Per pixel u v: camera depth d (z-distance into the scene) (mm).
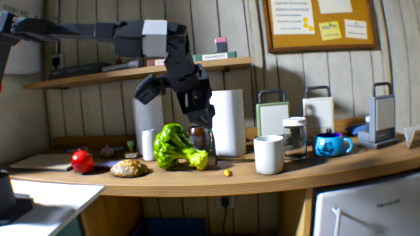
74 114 1190
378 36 994
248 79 1082
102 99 1166
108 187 650
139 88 479
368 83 1015
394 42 983
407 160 547
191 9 1093
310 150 816
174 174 714
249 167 718
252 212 1112
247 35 1079
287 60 1057
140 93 459
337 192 583
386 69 990
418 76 974
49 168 785
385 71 991
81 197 534
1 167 805
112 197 891
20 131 995
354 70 1021
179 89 468
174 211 1156
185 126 1125
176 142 743
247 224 1119
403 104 994
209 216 1138
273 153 624
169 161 720
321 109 888
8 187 425
